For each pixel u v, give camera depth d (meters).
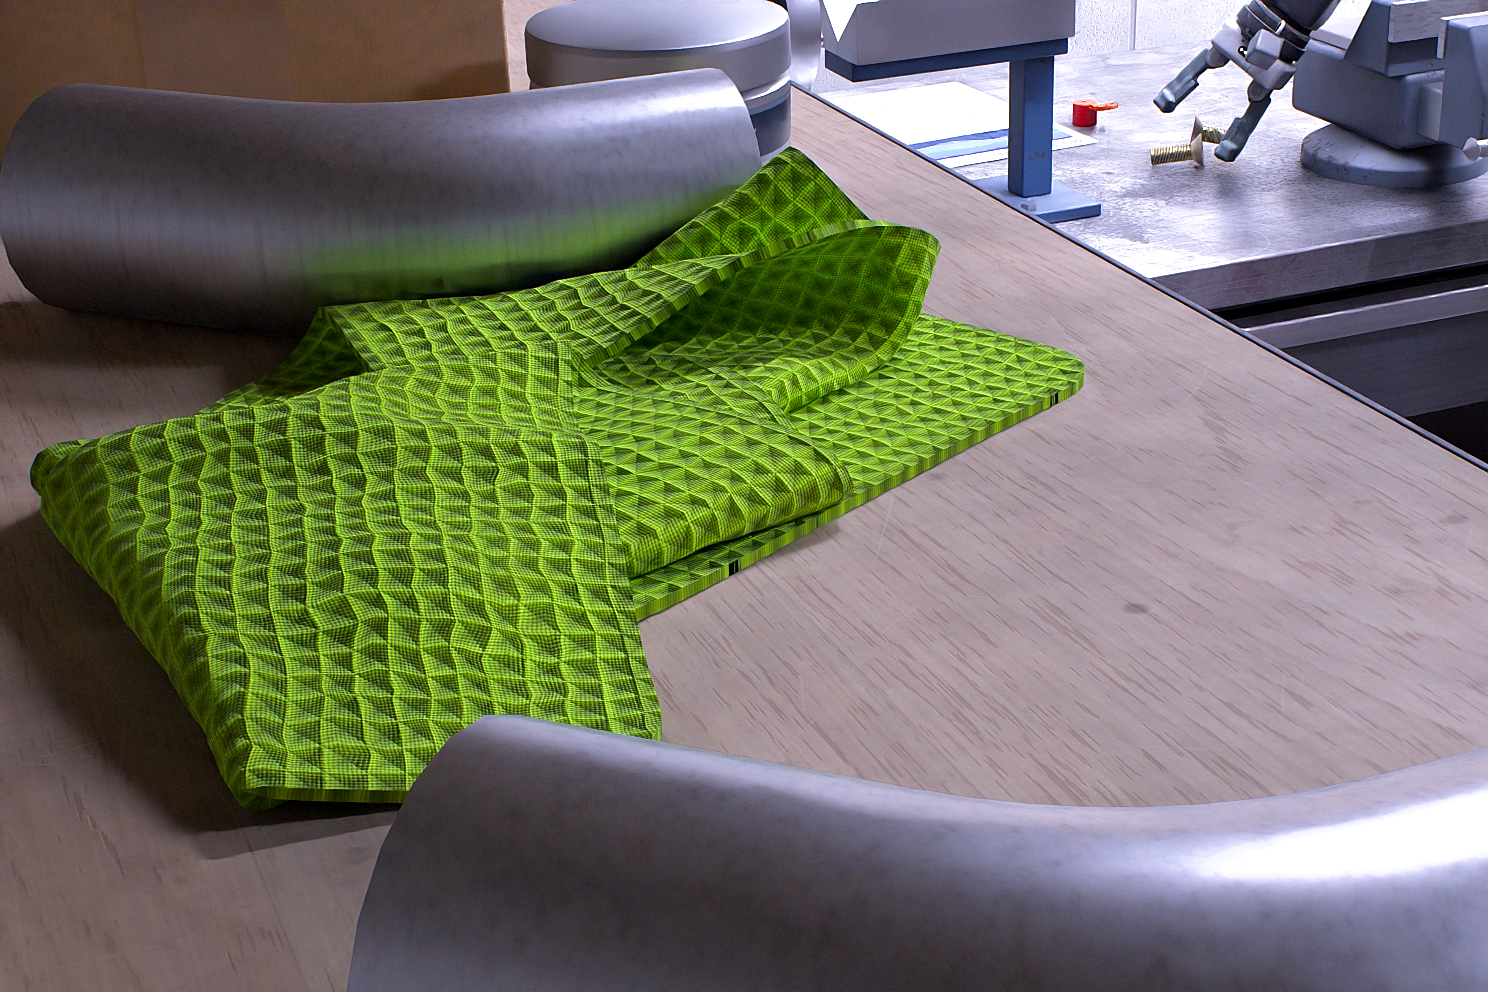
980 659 0.474
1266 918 0.286
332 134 0.627
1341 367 2.122
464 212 0.621
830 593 0.503
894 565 0.514
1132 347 0.630
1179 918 0.286
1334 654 0.471
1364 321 2.080
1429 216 2.092
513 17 1.013
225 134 0.633
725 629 0.489
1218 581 0.502
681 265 0.605
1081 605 0.494
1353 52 2.172
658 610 0.497
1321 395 0.595
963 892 0.291
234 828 0.425
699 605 0.500
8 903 0.406
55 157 0.647
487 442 0.511
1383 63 2.134
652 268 0.610
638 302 0.596
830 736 0.448
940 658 0.475
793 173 0.626
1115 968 0.282
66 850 0.420
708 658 0.478
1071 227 2.098
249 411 0.519
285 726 0.434
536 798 0.313
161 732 0.458
